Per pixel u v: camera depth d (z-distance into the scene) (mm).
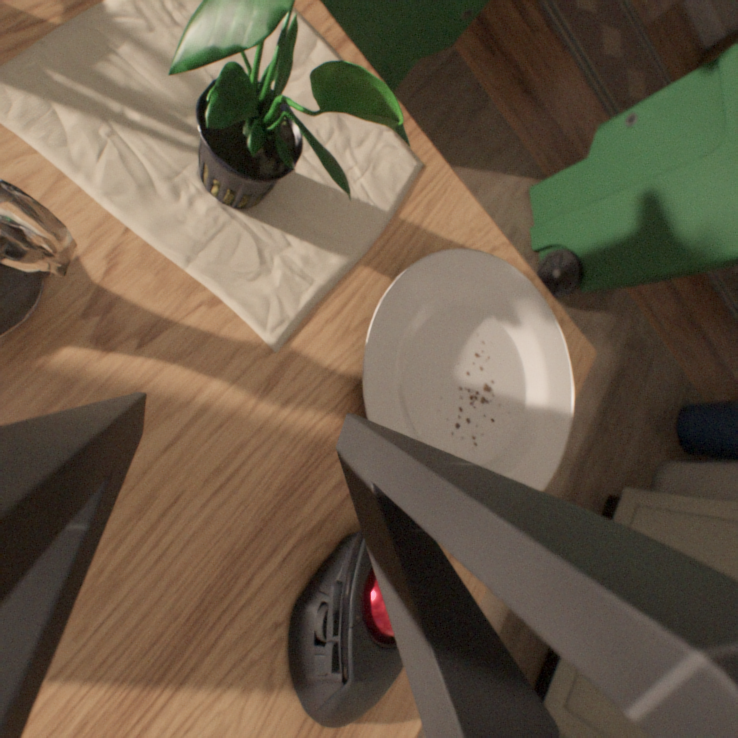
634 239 1207
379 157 317
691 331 1986
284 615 257
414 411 309
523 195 1515
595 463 1577
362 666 230
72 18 230
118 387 226
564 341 371
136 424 78
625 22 1938
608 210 1254
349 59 313
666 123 1116
